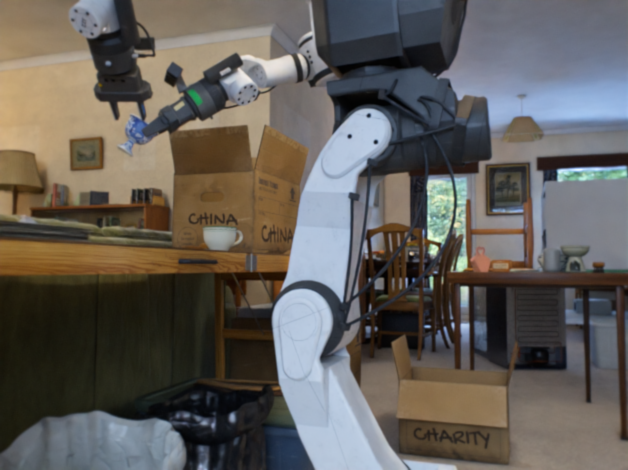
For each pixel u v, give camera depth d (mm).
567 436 2423
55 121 4894
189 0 3883
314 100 5257
